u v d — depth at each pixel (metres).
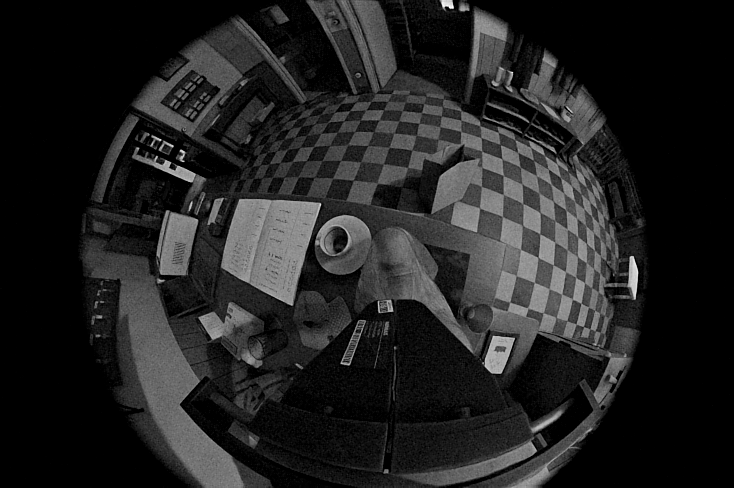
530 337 0.456
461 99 1.025
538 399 0.277
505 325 0.503
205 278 0.529
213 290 0.509
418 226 0.345
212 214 0.575
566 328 0.649
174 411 0.109
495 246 0.296
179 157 2.049
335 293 0.381
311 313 0.382
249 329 0.384
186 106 0.500
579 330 0.573
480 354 0.520
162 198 2.098
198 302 0.467
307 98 1.595
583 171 0.542
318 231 0.406
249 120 1.441
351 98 1.369
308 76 1.613
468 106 1.004
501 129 0.910
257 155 1.665
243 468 0.097
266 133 1.703
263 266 0.434
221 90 0.751
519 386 0.439
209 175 2.146
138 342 0.161
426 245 0.337
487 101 0.706
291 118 1.595
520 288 0.849
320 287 0.392
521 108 0.628
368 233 0.353
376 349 0.059
